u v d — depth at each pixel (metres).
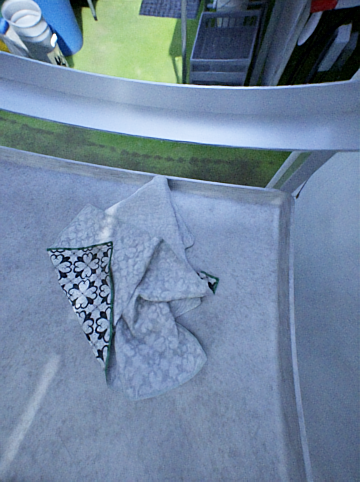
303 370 0.450
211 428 0.234
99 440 0.240
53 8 1.979
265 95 0.185
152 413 0.242
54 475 0.237
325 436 0.391
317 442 0.408
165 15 2.313
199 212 0.331
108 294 0.282
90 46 2.258
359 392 0.335
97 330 0.264
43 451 0.243
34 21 1.915
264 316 0.267
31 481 0.238
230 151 1.674
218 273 0.292
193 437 0.233
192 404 0.242
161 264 0.296
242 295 0.278
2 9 1.795
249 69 1.971
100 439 0.240
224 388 0.244
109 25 2.340
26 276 0.314
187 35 2.205
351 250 0.381
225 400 0.241
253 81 1.499
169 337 0.261
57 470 0.237
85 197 0.360
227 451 0.229
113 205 0.327
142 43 2.225
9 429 0.253
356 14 2.008
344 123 0.186
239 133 0.194
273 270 0.286
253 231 0.311
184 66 1.572
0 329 0.290
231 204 0.332
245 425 0.234
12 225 0.349
